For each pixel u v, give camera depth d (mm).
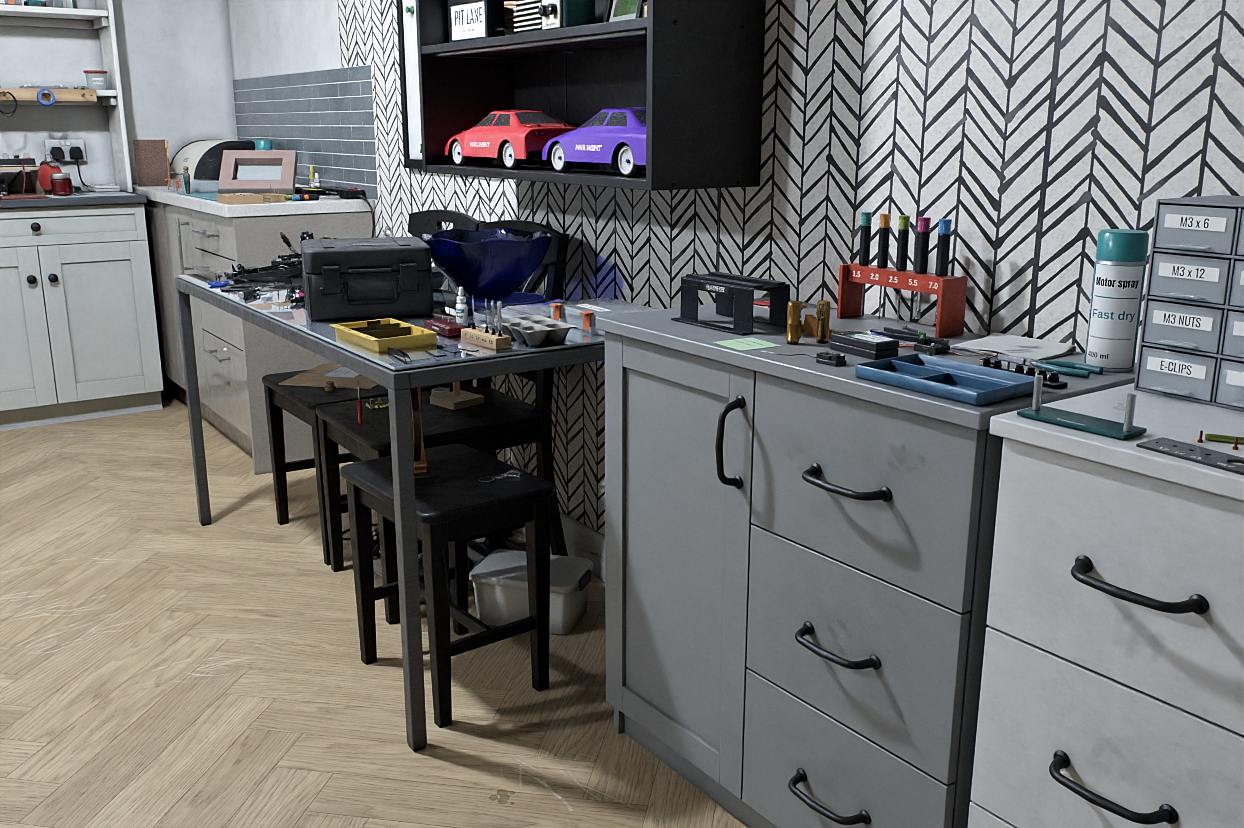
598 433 2791
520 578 2538
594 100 2584
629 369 1901
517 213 2967
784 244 2140
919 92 1826
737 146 2118
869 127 1924
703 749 1869
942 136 1801
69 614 2647
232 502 3436
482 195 3114
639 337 1829
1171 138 1494
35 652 2456
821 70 1997
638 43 2349
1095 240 1606
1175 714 1150
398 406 1902
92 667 2389
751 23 2076
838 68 1963
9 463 3827
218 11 4736
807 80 2028
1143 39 1506
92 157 4570
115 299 4323
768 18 2088
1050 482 1234
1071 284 1648
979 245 1772
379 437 2523
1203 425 1234
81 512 3345
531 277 2788
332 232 3684
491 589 2557
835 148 1996
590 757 2052
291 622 2607
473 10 2625
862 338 1602
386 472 2268
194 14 4684
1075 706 1249
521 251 2479
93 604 2703
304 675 2356
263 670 2377
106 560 2976
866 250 1874
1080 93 1593
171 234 4182
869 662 1494
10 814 1879
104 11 4280
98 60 4510
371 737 2118
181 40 4675
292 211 3588
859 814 1559
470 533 2109
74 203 4138
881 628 1484
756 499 1660
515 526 2769
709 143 2077
